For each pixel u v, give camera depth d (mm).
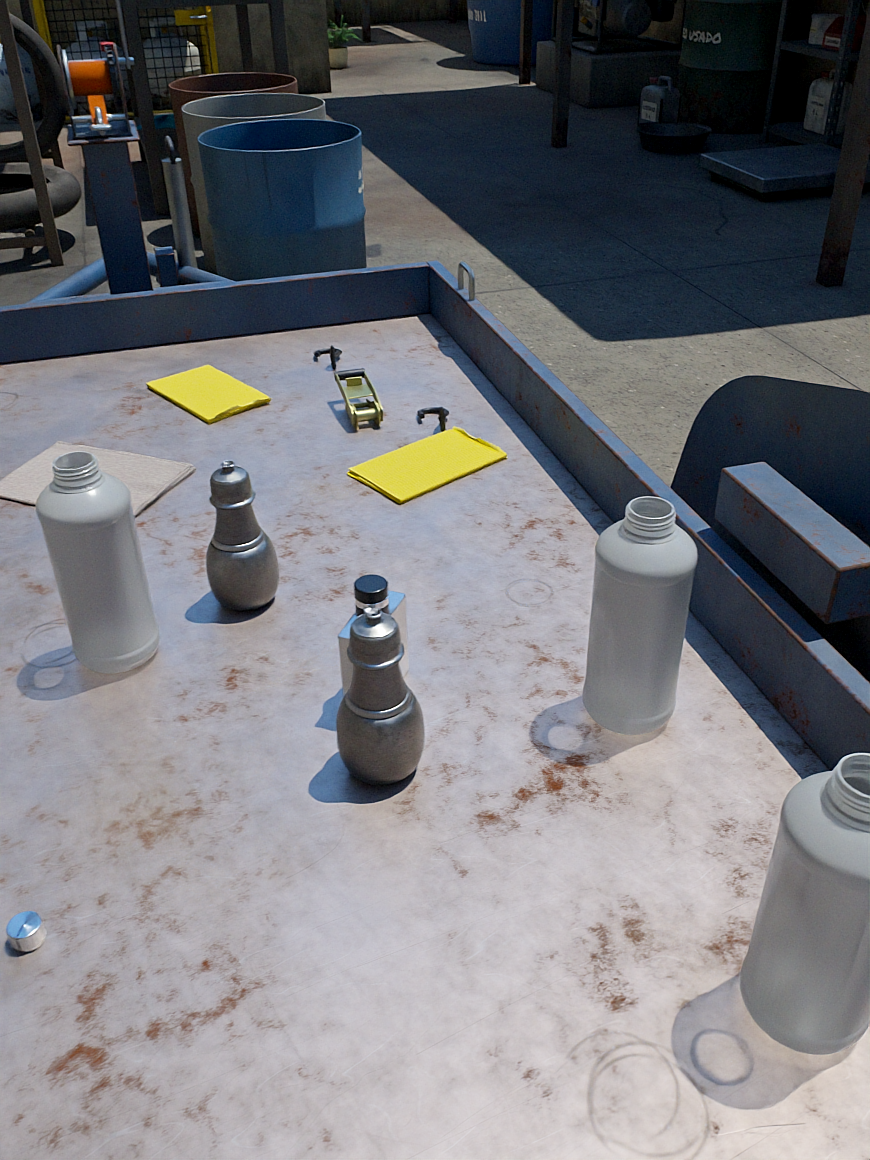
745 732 947
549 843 840
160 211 4046
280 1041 699
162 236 3806
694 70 5158
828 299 3114
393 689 849
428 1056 688
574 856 829
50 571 1192
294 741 947
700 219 3882
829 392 1024
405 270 1842
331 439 1469
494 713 974
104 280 2249
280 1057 690
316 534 1252
